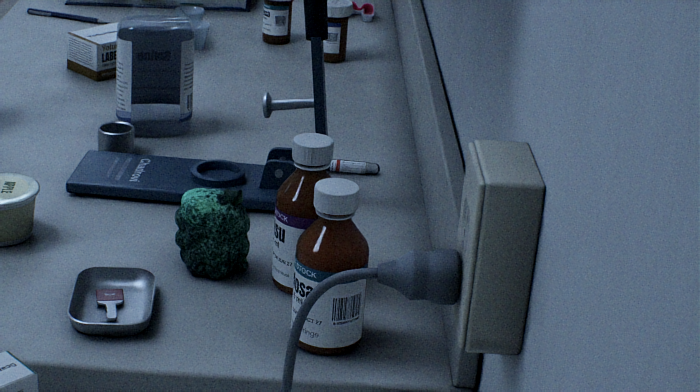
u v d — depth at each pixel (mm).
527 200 722
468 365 922
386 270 776
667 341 459
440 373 950
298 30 1805
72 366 923
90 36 1545
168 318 1000
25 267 1062
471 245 738
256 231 1164
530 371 732
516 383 776
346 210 924
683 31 460
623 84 550
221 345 967
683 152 454
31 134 1355
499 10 944
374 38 1793
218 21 1824
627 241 529
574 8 665
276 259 1048
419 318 1029
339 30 1651
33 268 1062
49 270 1061
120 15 1825
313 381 929
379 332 1003
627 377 512
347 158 1350
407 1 1640
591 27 621
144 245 1120
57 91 1493
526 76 809
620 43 559
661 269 474
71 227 1143
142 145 1346
